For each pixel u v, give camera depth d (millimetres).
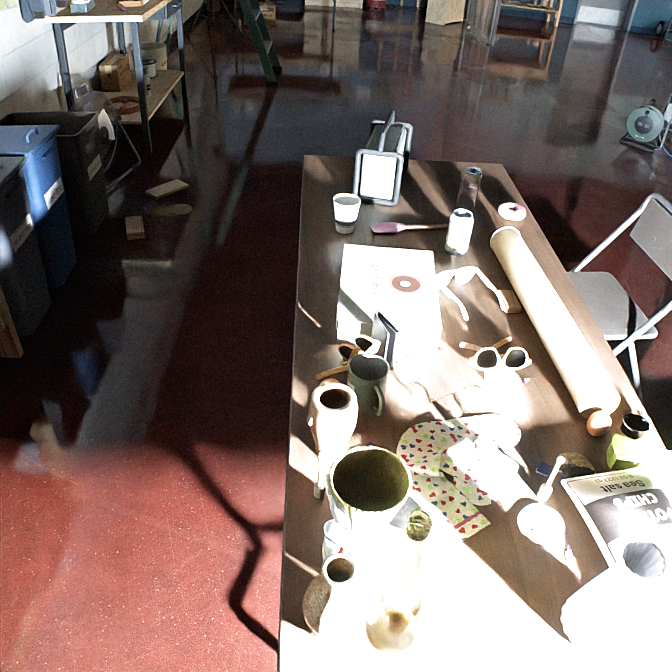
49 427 2042
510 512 1015
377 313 1272
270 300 2704
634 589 742
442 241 1735
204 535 1759
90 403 2144
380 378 1117
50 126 2452
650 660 816
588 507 971
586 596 806
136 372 2285
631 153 4518
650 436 1171
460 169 2157
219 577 1659
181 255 2958
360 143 4270
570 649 829
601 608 778
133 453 1980
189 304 2644
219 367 2334
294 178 3741
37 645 1457
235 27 7070
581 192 3845
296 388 1220
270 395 2229
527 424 1180
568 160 4275
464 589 900
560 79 6118
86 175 2875
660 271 3124
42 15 2986
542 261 1679
